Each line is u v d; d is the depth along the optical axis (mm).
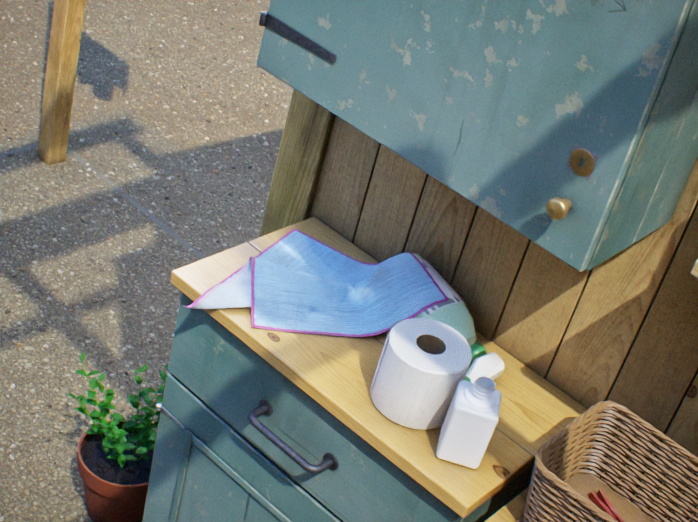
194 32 4606
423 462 1405
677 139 1254
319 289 1639
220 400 1650
